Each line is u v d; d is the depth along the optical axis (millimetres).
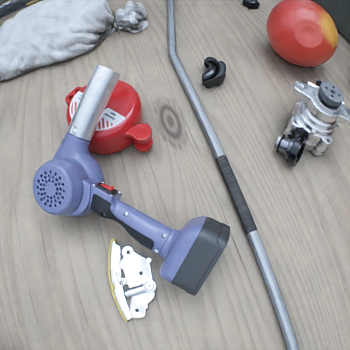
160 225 326
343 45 597
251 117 469
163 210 395
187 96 485
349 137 461
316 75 528
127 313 324
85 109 340
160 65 519
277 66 531
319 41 423
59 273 350
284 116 473
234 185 396
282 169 427
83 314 328
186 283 296
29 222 380
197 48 544
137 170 421
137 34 564
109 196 325
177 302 341
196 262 292
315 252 370
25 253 359
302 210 398
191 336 320
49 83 499
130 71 511
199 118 451
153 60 525
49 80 503
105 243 372
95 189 328
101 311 331
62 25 476
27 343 298
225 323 328
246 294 346
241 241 378
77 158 348
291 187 414
